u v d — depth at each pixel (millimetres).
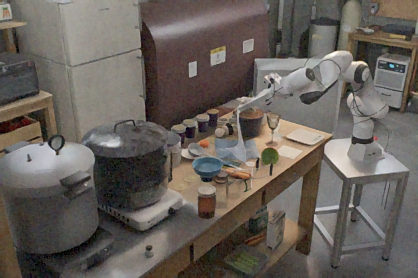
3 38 3172
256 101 2145
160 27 3411
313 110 4228
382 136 4554
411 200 3527
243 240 2749
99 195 1803
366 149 2691
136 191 1767
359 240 3090
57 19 2820
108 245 1636
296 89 2075
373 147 2707
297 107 4217
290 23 6150
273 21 5807
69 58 2882
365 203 3489
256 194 2086
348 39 5189
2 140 2957
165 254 1684
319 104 4201
